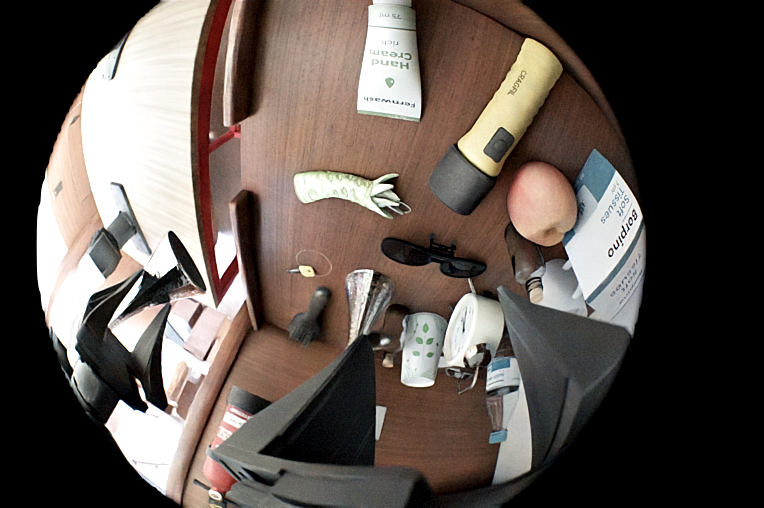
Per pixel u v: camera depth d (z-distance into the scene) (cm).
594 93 8.1
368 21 15.3
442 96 18.7
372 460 7.8
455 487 33.2
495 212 25.0
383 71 17.2
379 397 51.2
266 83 21.6
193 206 32.6
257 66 20.3
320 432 6.6
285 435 5.5
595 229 14.0
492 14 9.9
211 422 39.3
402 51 15.0
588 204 15.5
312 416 6.7
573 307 19.2
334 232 33.5
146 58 16.4
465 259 27.6
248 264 39.9
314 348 57.4
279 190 31.1
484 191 18.9
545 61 9.5
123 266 87.8
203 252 40.7
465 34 13.6
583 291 14.3
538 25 5.6
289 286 45.0
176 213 34.9
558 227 16.5
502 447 39.7
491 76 15.6
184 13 12.3
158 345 17.5
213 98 107.5
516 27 9.6
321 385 7.8
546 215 15.5
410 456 41.0
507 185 22.4
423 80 18.2
